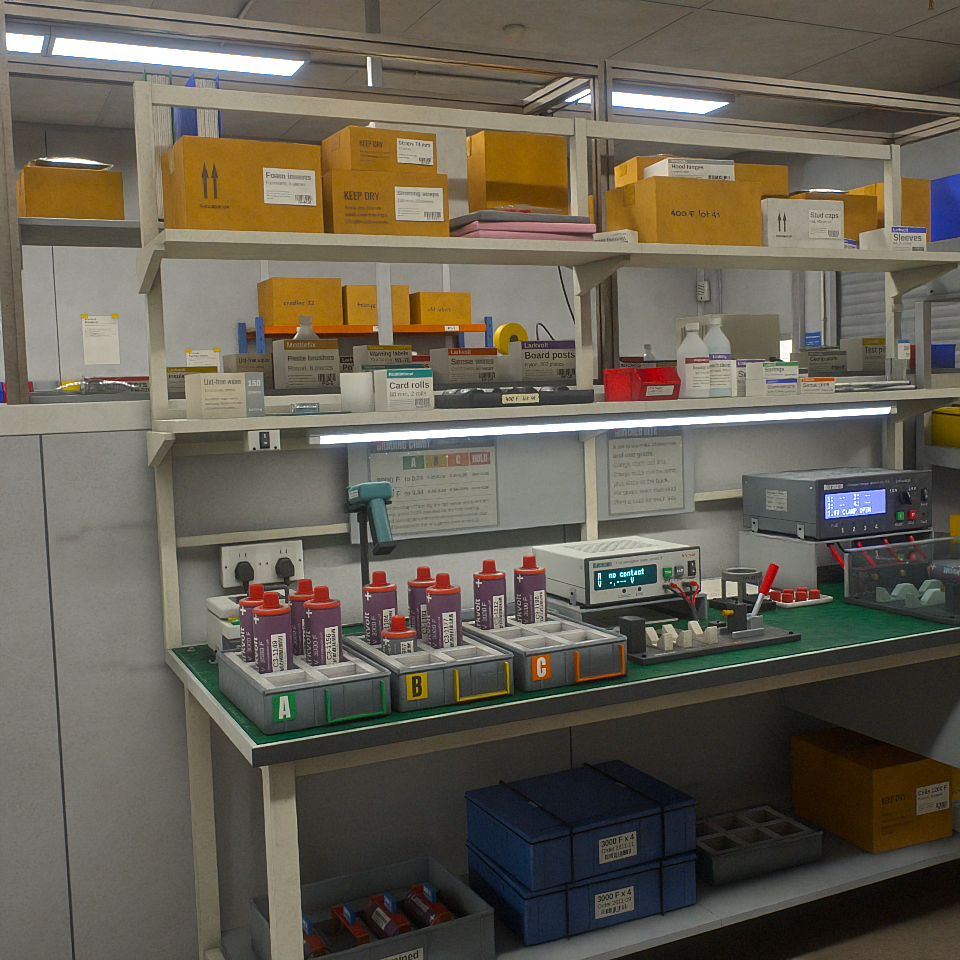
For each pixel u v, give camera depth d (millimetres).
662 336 8635
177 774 2306
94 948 2252
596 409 2352
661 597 2296
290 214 2080
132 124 6760
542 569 2052
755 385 2638
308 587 1875
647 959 2506
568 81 2858
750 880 2443
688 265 2657
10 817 2171
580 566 2208
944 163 6201
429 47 2538
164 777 2295
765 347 3118
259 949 2166
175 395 2371
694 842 2339
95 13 2232
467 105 3014
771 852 2475
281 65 5526
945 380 3187
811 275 7640
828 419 2957
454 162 2689
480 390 2280
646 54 5709
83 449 2196
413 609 1957
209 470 2304
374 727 1658
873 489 2584
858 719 2579
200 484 2297
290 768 1647
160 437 2040
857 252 2639
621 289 8455
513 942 2205
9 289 2190
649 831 2286
